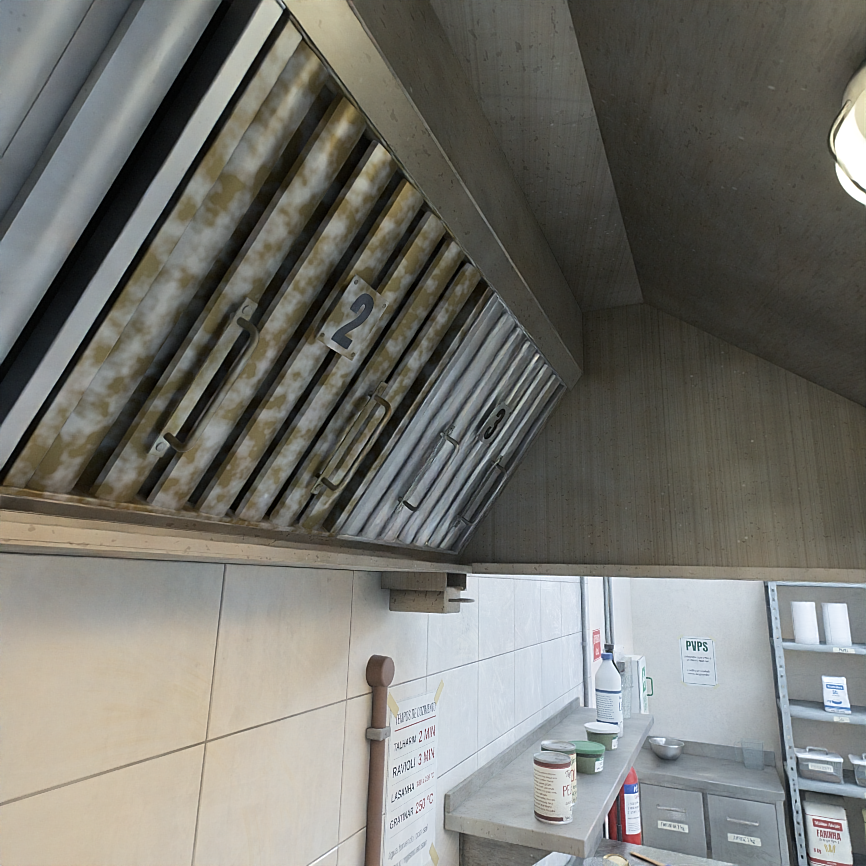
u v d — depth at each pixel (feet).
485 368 2.861
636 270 3.373
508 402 3.284
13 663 1.731
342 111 1.579
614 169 2.551
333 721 3.087
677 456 3.484
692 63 1.766
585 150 2.467
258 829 2.558
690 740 12.747
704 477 3.402
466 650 4.740
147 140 2.274
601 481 3.625
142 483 1.716
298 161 1.576
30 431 1.397
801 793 11.840
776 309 2.791
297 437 2.100
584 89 2.169
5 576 1.726
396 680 3.703
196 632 2.326
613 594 11.619
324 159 1.604
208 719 2.359
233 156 1.426
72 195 1.210
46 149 1.166
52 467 1.477
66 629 1.873
